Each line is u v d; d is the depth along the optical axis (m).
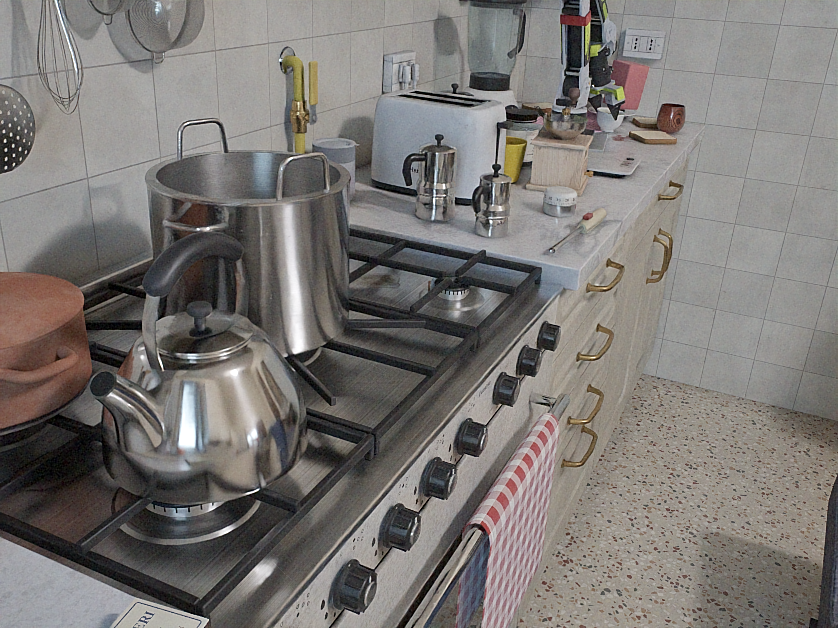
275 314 0.968
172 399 0.721
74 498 0.805
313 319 1.001
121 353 1.021
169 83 1.281
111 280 1.211
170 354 0.737
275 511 0.799
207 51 1.344
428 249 1.436
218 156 1.103
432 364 1.091
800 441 2.580
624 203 1.716
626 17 2.548
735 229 2.629
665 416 2.680
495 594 1.108
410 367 1.008
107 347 1.033
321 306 1.004
